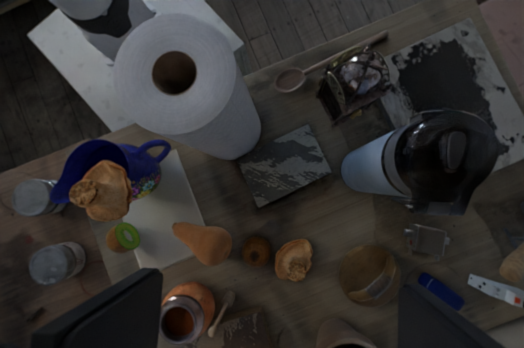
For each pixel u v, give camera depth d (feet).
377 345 1.388
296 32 4.447
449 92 1.398
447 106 1.393
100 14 1.414
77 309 0.188
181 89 0.940
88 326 0.178
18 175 1.864
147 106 0.738
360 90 1.038
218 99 0.732
